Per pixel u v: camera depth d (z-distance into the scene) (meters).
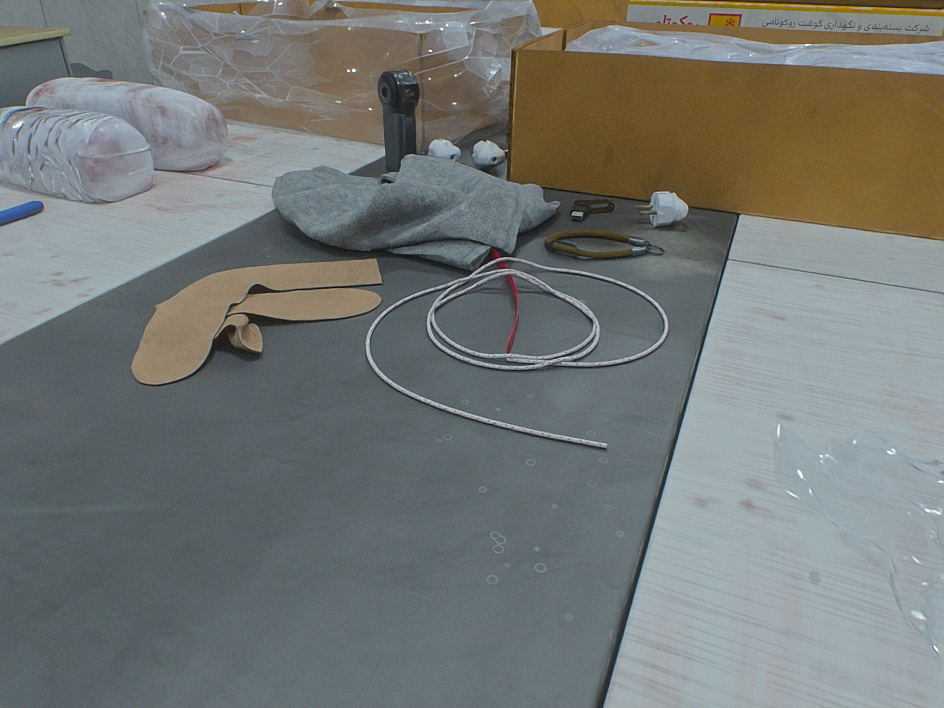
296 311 0.575
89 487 0.393
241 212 0.791
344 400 0.469
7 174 0.850
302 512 0.377
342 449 0.424
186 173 0.928
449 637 0.310
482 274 0.627
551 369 0.506
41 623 0.315
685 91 0.757
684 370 0.506
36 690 0.287
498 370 0.504
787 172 0.758
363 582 0.336
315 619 0.318
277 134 1.110
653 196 0.758
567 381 0.492
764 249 0.708
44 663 0.297
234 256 0.681
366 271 0.647
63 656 0.300
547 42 0.907
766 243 0.723
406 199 0.670
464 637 0.310
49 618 0.317
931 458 0.422
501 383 0.489
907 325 0.569
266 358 0.516
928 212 0.724
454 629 0.314
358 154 1.010
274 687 0.289
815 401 0.473
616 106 0.794
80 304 0.592
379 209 0.664
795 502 0.387
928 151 0.698
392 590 0.332
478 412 0.459
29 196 0.834
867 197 0.740
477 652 0.304
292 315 0.567
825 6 1.340
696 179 0.799
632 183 0.830
